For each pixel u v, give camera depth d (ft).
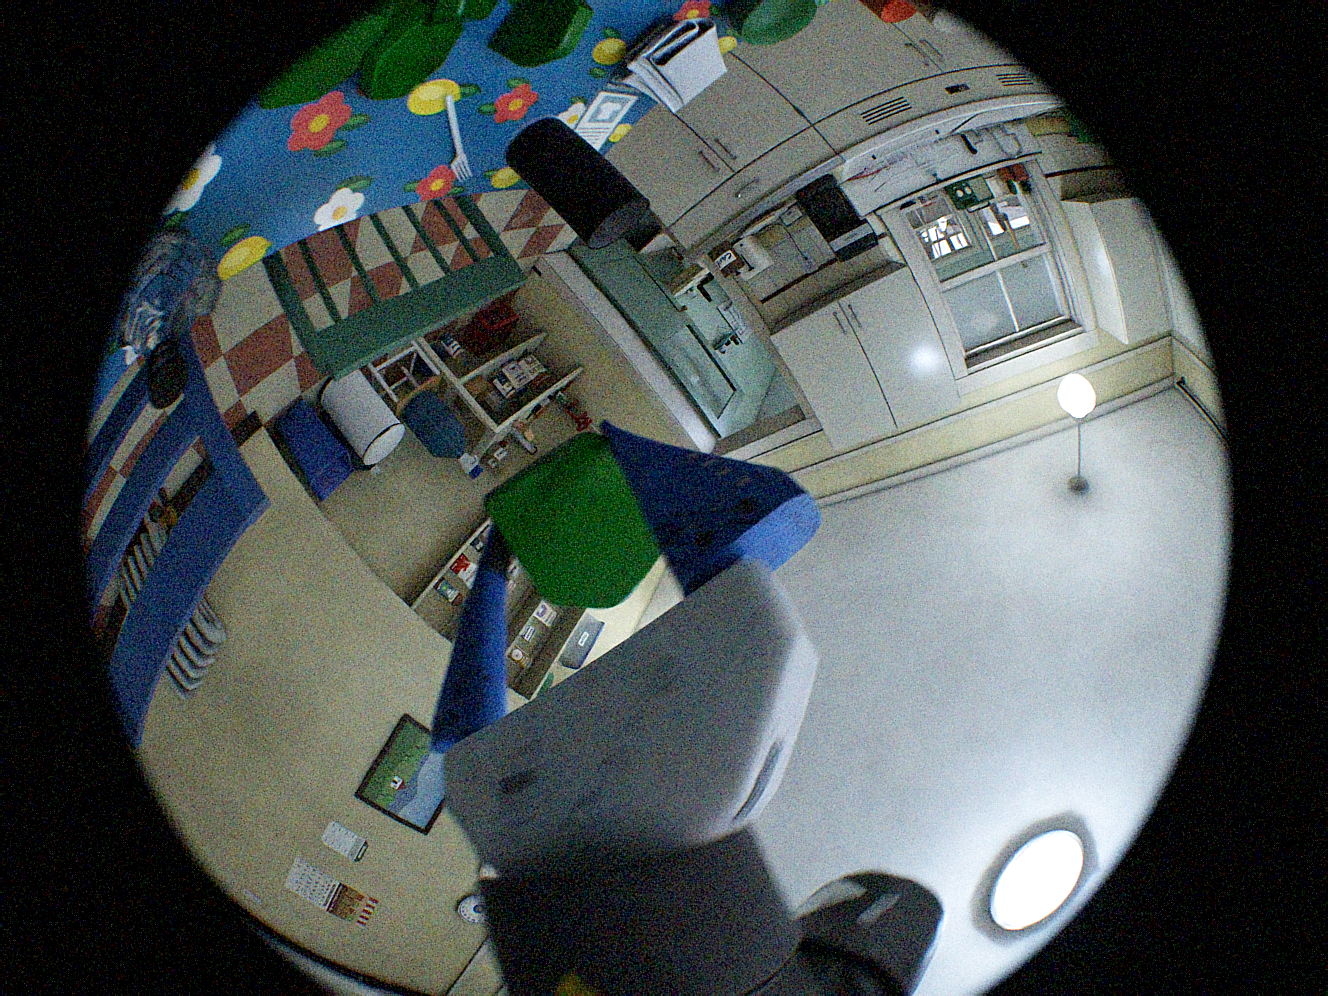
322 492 4.333
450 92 0.384
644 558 0.656
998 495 4.417
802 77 1.537
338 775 2.349
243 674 1.837
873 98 1.386
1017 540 3.645
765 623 0.183
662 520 0.305
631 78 0.639
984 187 2.030
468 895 2.639
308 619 2.804
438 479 6.769
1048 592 2.737
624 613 9.447
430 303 1.260
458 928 2.136
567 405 9.499
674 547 0.278
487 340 7.968
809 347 4.914
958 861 1.428
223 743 1.155
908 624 4.421
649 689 0.197
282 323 2.081
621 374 8.074
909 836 2.143
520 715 0.244
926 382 4.285
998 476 4.624
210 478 0.478
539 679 6.457
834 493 7.731
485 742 0.246
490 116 0.607
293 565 2.803
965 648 3.415
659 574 10.742
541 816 0.174
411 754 3.203
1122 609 1.441
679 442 8.798
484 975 1.655
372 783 2.637
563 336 7.912
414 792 2.991
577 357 8.212
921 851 1.875
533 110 0.695
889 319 3.980
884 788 2.883
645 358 8.102
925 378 4.254
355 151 0.354
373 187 0.557
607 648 8.762
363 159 0.410
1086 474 2.835
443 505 6.740
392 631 3.617
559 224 5.645
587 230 1.065
